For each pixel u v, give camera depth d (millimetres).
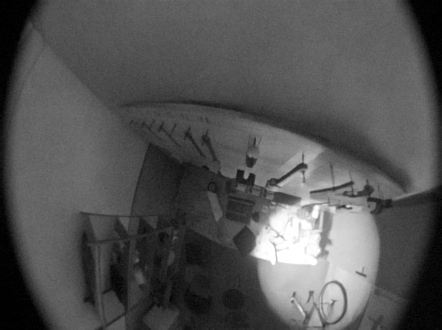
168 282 1450
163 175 1568
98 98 449
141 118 429
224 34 121
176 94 276
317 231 824
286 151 267
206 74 196
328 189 276
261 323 1040
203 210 1149
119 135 760
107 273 472
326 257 1181
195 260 1190
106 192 643
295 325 792
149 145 1204
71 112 234
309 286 1089
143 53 164
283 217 977
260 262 1533
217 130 309
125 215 883
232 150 401
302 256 788
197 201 1190
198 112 260
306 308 895
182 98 285
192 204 1188
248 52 135
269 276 1406
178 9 93
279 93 174
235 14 93
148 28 115
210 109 247
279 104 195
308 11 53
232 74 179
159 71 210
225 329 1097
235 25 106
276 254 863
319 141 179
